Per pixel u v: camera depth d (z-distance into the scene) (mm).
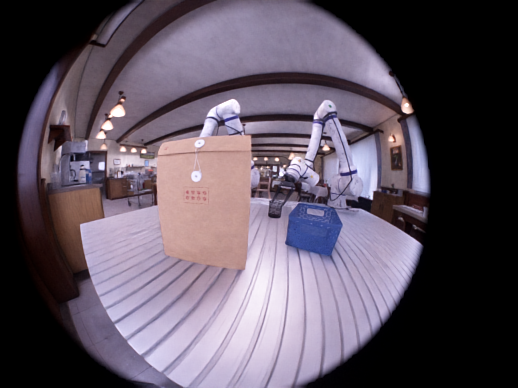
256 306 165
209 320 142
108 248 280
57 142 414
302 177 704
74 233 511
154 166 6153
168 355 54
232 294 201
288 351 53
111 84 935
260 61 1046
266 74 1288
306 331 78
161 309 144
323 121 621
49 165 328
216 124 844
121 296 138
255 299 183
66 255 375
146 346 57
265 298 190
